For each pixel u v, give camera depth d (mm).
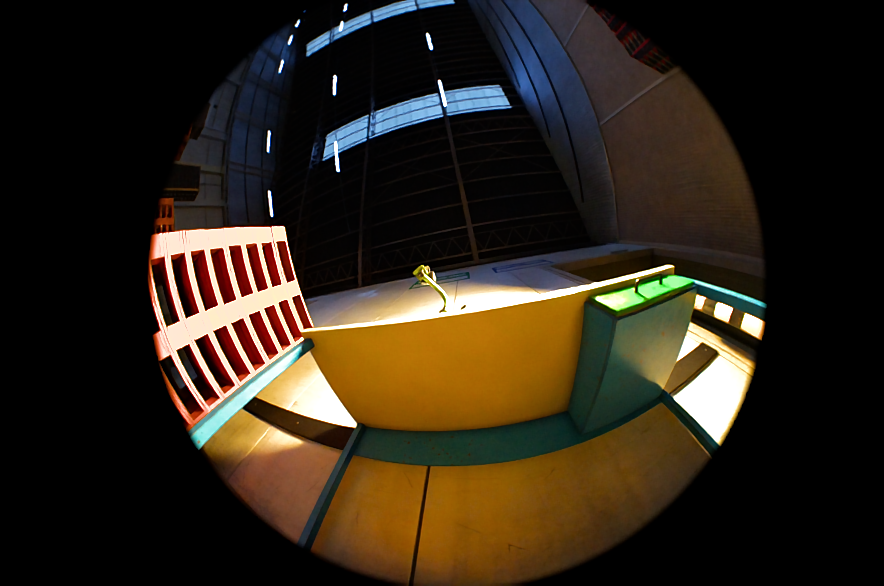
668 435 266
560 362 514
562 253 4653
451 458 497
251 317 870
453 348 509
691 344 551
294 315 1168
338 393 608
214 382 375
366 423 656
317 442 557
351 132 8728
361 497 342
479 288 2880
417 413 603
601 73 2352
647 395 401
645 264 3233
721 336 1367
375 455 512
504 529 230
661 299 315
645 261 3214
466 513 304
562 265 3340
